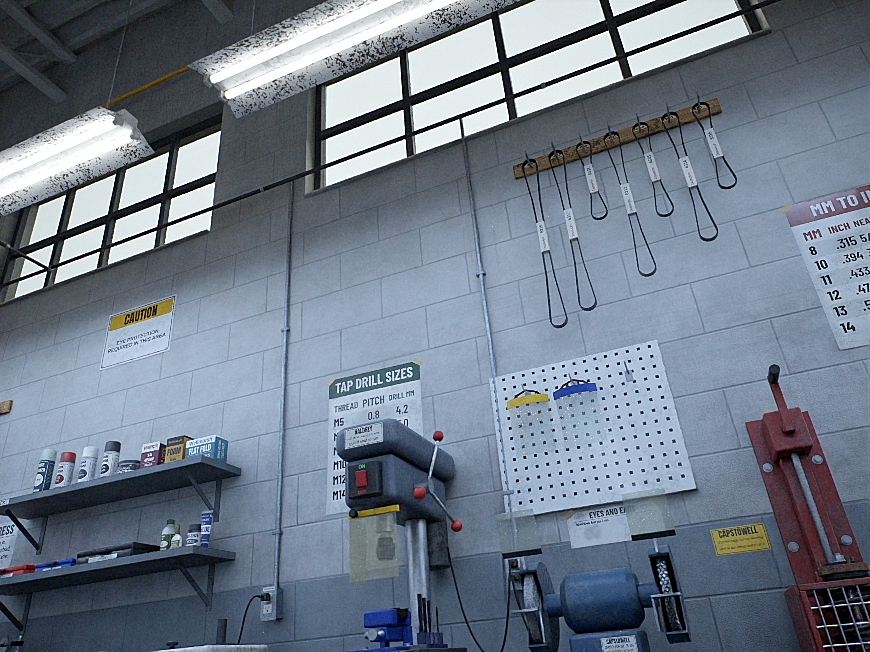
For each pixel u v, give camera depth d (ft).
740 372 6.820
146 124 13.514
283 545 8.104
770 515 6.173
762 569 6.018
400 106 11.093
